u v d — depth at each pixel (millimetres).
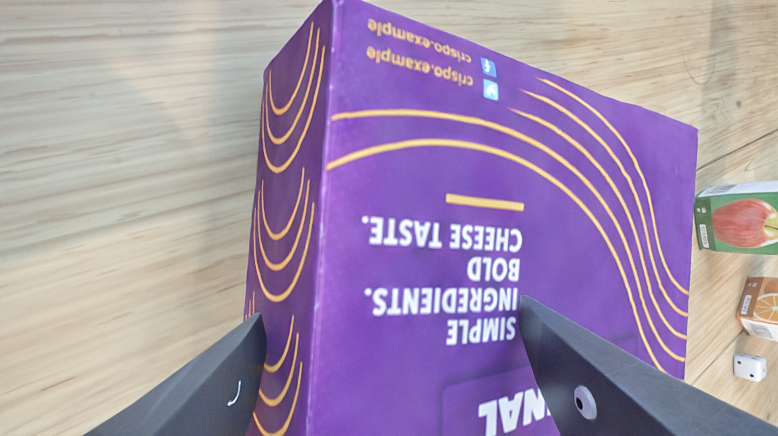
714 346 338
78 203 119
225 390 88
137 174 126
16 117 112
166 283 131
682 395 67
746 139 368
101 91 121
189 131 134
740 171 362
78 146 119
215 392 84
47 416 116
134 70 126
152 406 74
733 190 299
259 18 145
